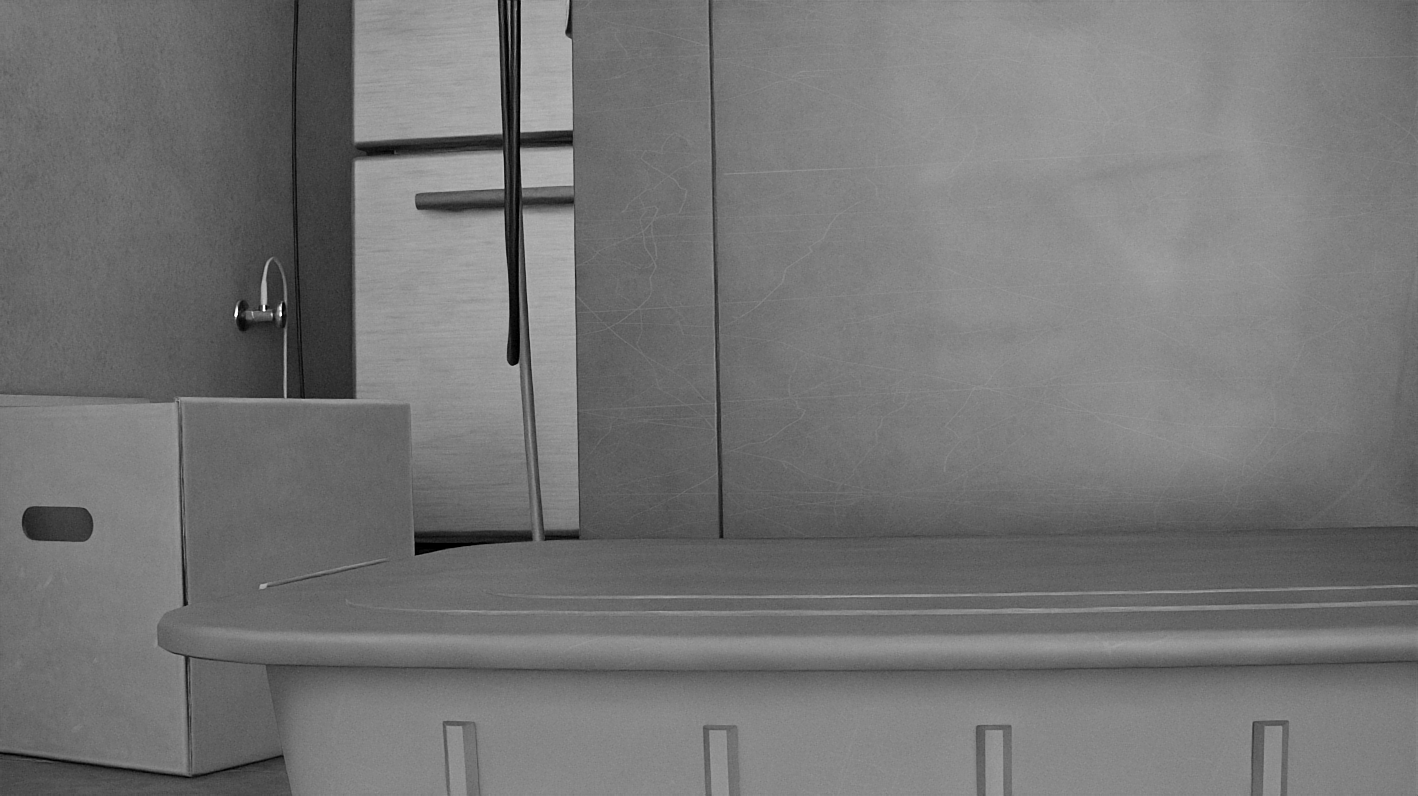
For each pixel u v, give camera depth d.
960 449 0.940
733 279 0.961
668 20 0.960
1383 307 0.906
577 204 0.966
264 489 1.668
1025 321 0.936
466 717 0.434
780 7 0.959
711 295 0.954
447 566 0.612
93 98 2.455
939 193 0.944
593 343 0.964
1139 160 0.927
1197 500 0.920
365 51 2.712
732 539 0.736
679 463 0.955
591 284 0.964
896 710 0.417
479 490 2.670
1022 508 0.934
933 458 0.942
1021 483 0.935
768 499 0.956
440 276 2.686
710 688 0.423
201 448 1.592
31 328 2.286
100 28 2.473
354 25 2.717
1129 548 0.601
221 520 1.612
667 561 0.593
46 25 2.323
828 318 0.953
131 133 2.569
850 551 0.623
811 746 0.421
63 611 1.634
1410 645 0.372
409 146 2.714
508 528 2.662
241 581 1.633
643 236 0.960
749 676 0.421
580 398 0.964
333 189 3.372
